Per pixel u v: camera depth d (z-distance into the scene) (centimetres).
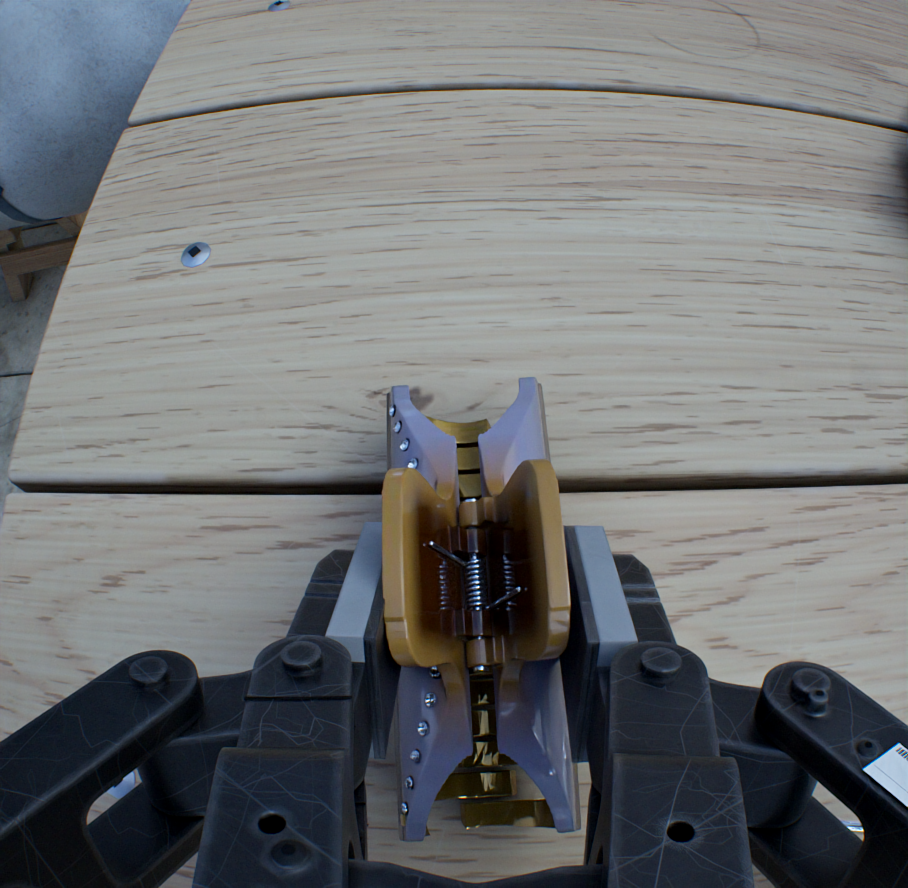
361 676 8.8
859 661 13.7
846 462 15.7
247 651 14.5
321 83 22.0
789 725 7.0
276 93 21.9
